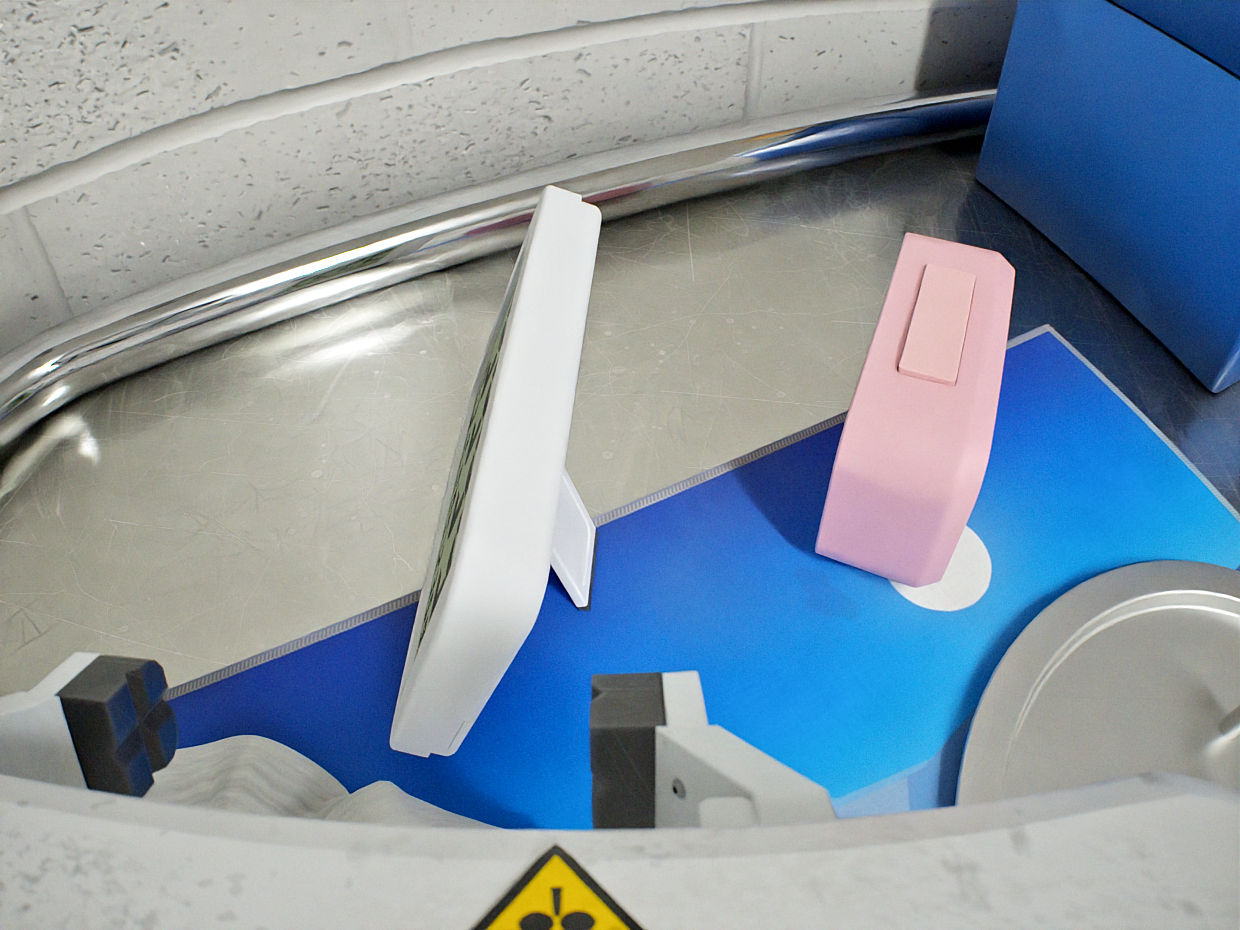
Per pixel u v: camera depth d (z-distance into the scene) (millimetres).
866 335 400
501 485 193
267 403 368
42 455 346
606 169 426
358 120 394
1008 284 309
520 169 457
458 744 245
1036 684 269
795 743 268
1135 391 381
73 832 62
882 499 268
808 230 455
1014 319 412
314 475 342
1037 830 64
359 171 415
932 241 324
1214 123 324
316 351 390
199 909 55
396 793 219
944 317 288
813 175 493
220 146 369
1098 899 54
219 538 321
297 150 391
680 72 453
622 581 308
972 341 282
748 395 373
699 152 441
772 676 284
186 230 391
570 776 261
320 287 387
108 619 294
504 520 188
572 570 287
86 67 309
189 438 354
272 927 55
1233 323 353
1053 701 272
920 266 313
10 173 322
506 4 383
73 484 336
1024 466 345
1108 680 276
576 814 253
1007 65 435
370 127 400
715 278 426
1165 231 376
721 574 311
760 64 470
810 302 415
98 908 53
